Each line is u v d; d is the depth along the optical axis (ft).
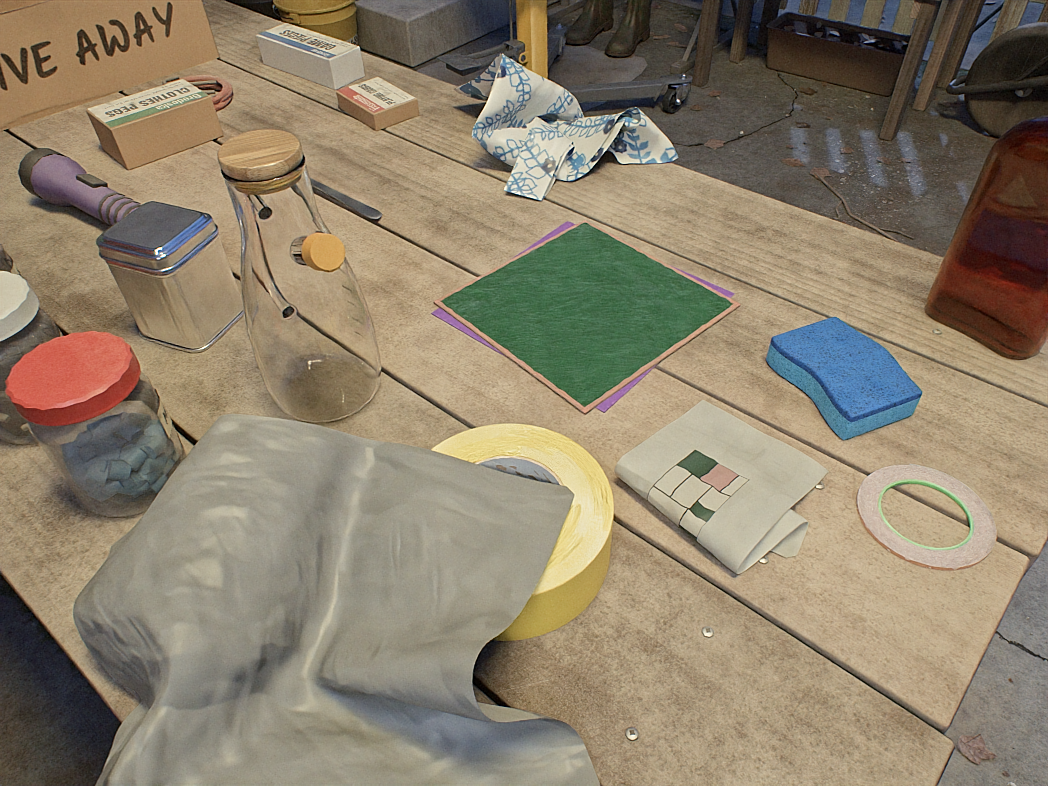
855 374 1.965
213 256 2.178
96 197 2.641
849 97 9.131
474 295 2.373
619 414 2.014
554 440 1.742
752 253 2.501
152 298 2.133
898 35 9.111
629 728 1.442
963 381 2.062
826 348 2.037
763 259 2.476
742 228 2.604
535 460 1.706
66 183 2.696
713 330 2.239
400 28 9.857
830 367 1.986
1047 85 7.569
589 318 2.278
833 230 2.578
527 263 2.483
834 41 9.039
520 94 2.918
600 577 1.618
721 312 2.280
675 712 1.465
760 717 1.455
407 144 3.097
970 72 8.099
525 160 2.819
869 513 1.759
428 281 2.449
